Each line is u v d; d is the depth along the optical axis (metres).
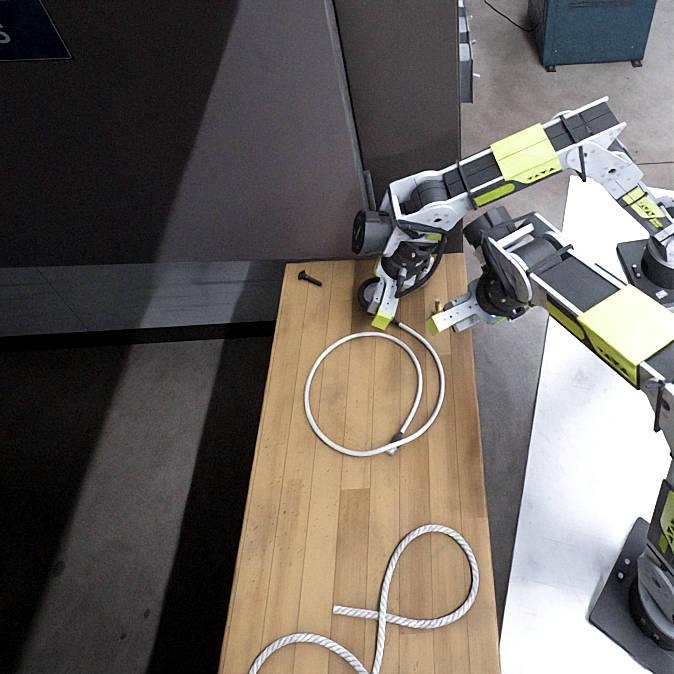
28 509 1.808
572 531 0.832
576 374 0.990
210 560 1.699
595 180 0.845
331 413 0.898
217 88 0.815
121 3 0.725
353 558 0.767
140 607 1.628
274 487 0.829
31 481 1.864
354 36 0.824
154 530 1.757
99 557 1.714
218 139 0.879
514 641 0.750
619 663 0.732
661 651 0.727
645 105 3.021
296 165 0.918
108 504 1.810
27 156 0.898
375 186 1.030
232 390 2.048
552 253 0.663
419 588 0.742
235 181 0.940
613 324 0.564
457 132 0.954
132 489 1.838
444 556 0.765
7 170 0.918
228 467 1.873
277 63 0.788
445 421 0.884
